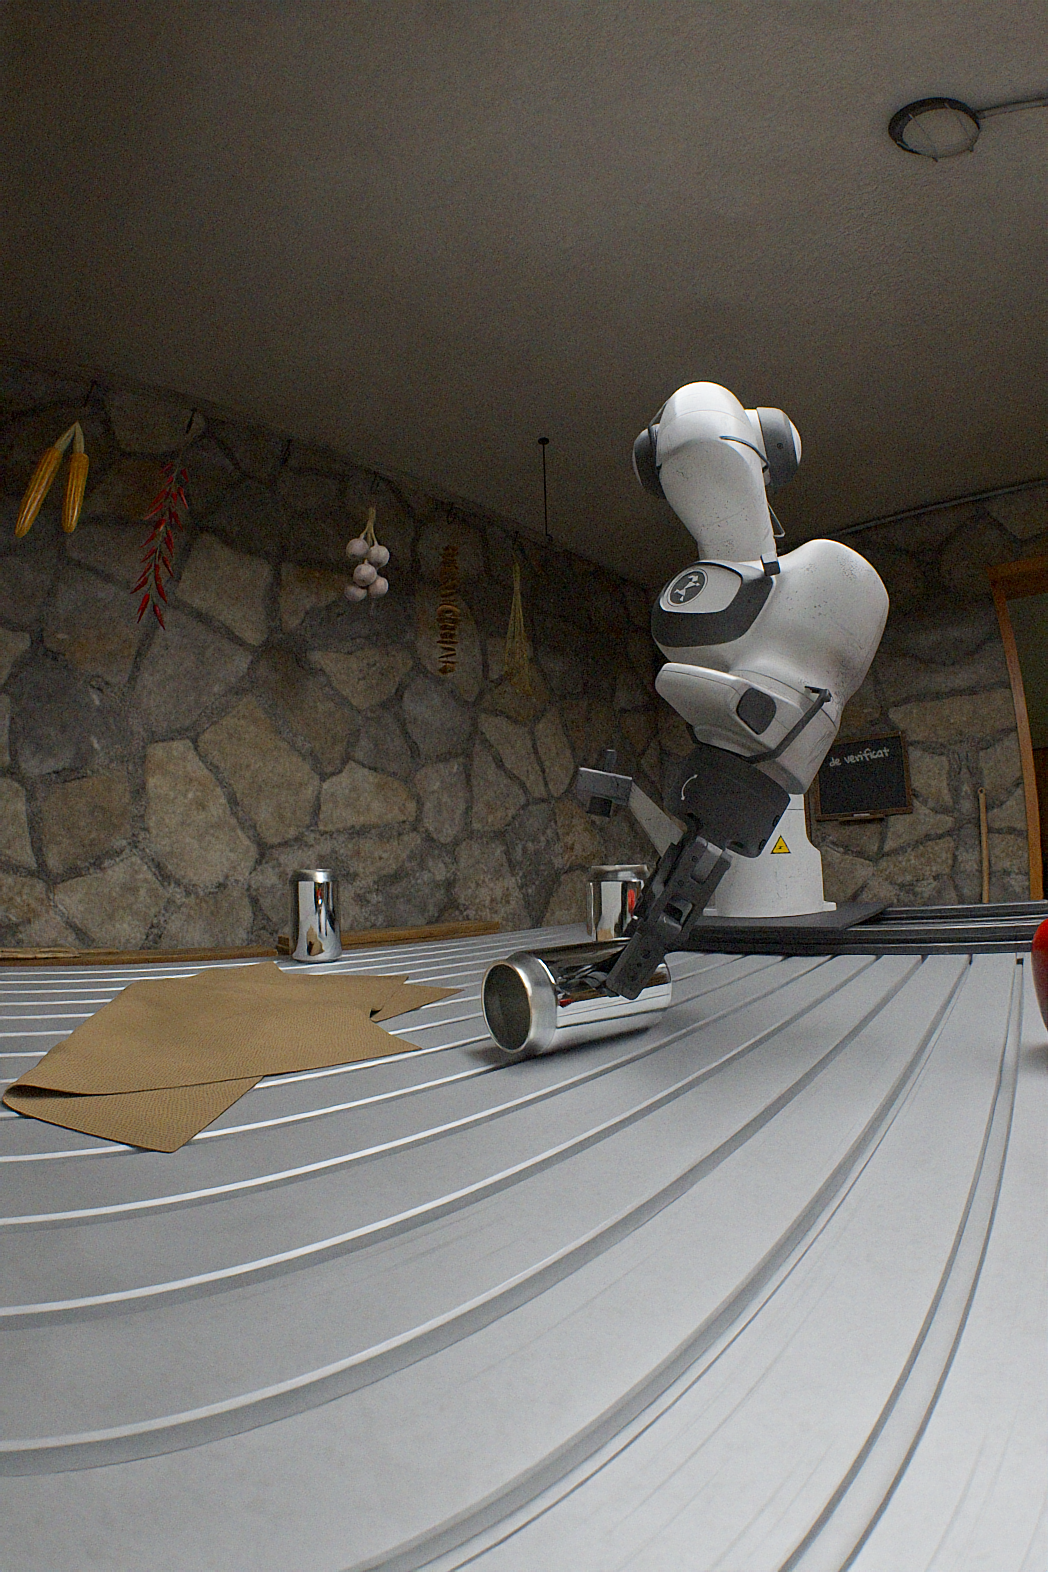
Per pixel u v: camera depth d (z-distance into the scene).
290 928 0.707
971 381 1.246
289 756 1.535
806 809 2.262
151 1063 0.290
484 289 1.113
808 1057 0.317
